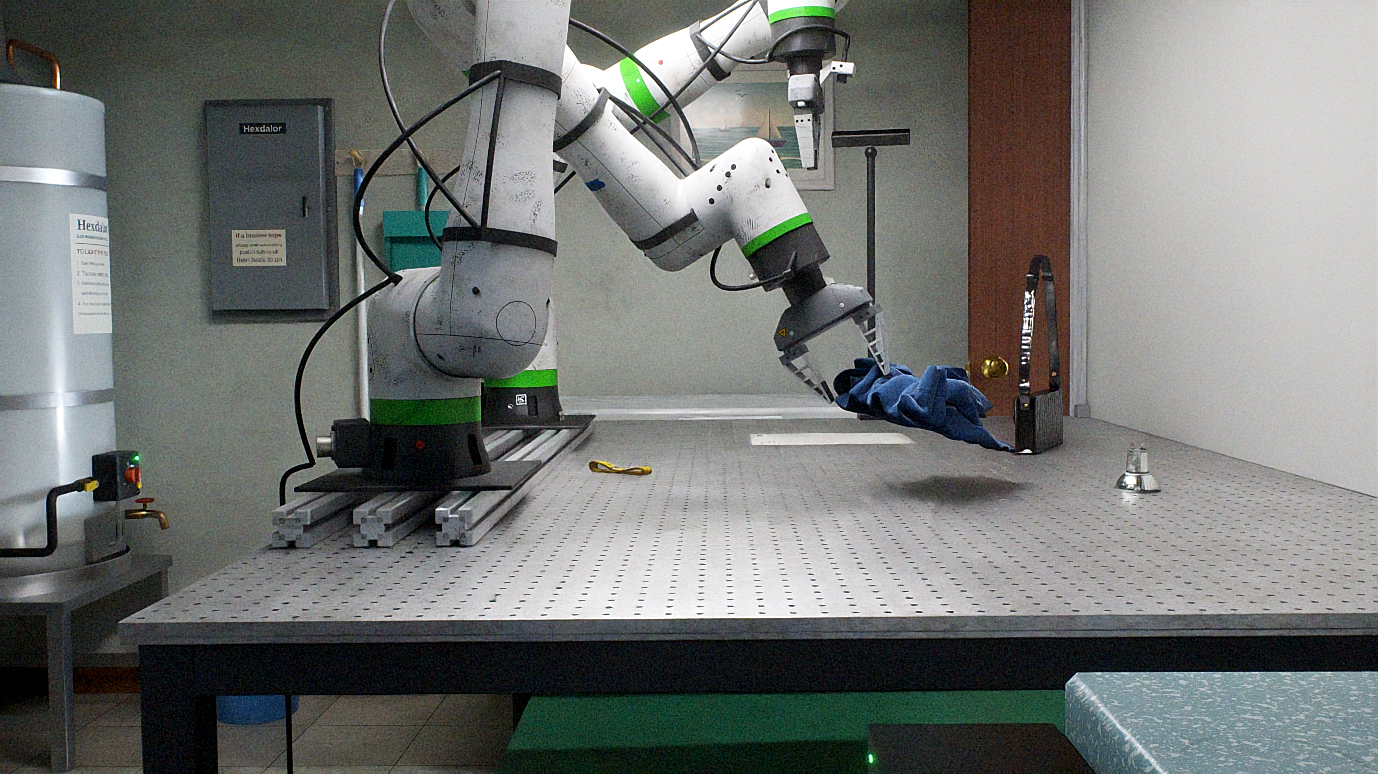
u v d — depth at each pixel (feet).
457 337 4.572
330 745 10.743
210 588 3.780
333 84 11.993
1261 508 5.051
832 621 3.341
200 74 12.020
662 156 11.951
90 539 10.741
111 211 12.109
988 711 8.972
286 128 11.764
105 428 11.010
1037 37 11.211
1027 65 11.223
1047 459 6.775
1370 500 5.227
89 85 12.052
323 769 10.175
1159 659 3.370
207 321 12.142
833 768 7.888
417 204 12.033
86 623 12.326
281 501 5.233
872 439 7.925
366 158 11.970
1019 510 5.068
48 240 10.416
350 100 11.997
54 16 12.026
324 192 11.890
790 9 6.473
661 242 5.762
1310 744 1.784
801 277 5.626
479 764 10.245
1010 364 11.359
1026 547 4.292
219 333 12.145
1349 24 5.478
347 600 3.598
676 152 11.894
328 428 12.167
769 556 4.173
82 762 10.406
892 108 11.874
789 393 12.038
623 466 6.680
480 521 4.613
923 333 11.977
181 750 3.422
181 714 3.417
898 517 4.930
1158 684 2.076
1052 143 11.261
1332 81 5.633
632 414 9.972
